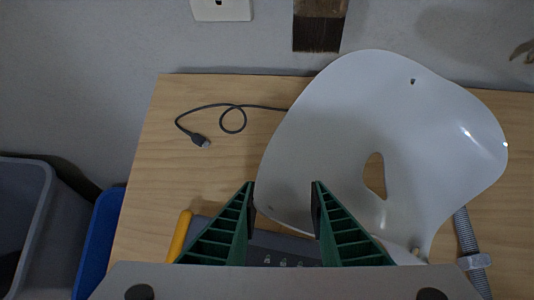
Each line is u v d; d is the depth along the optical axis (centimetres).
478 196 32.5
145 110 56.1
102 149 74.2
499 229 30.7
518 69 37.2
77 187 107.9
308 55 40.2
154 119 39.5
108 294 6.3
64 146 75.0
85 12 36.1
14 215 90.0
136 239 33.0
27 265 65.0
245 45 39.7
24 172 81.0
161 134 38.5
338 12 28.7
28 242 66.0
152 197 35.0
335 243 11.5
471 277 27.8
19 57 44.6
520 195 32.1
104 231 90.7
